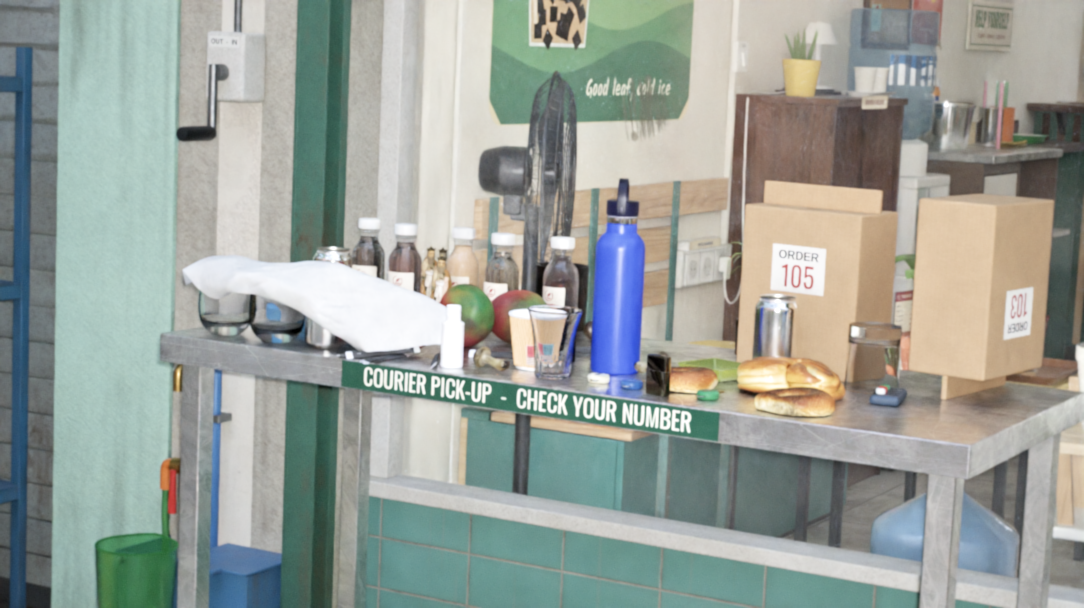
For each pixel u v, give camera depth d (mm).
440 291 3465
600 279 3087
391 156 3974
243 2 3986
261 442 4061
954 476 2682
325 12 3804
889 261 3168
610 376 3081
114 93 4163
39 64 4391
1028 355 3078
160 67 4100
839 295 3112
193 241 4099
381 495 4012
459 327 3082
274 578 3973
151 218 4146
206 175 4068
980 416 2881
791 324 3099
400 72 3947
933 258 2997
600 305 3090
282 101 3962
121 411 4230
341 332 3154
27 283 4299
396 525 4019
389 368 3097
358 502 3738
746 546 3640
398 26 3939
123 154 4166
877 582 3525
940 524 2723
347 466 3740
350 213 3928
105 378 4243
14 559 4365
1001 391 3102
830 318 3124
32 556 4523
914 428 2768
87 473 4290
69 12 4202
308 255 3873
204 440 3334
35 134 4409
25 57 4228
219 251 4069
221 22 4016
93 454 4277
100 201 4207
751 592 3659
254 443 4070
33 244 4440
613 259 3071
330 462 3954
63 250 4267
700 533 3715
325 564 3980
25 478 4353
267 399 4044
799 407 2807
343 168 3893
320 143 3836
